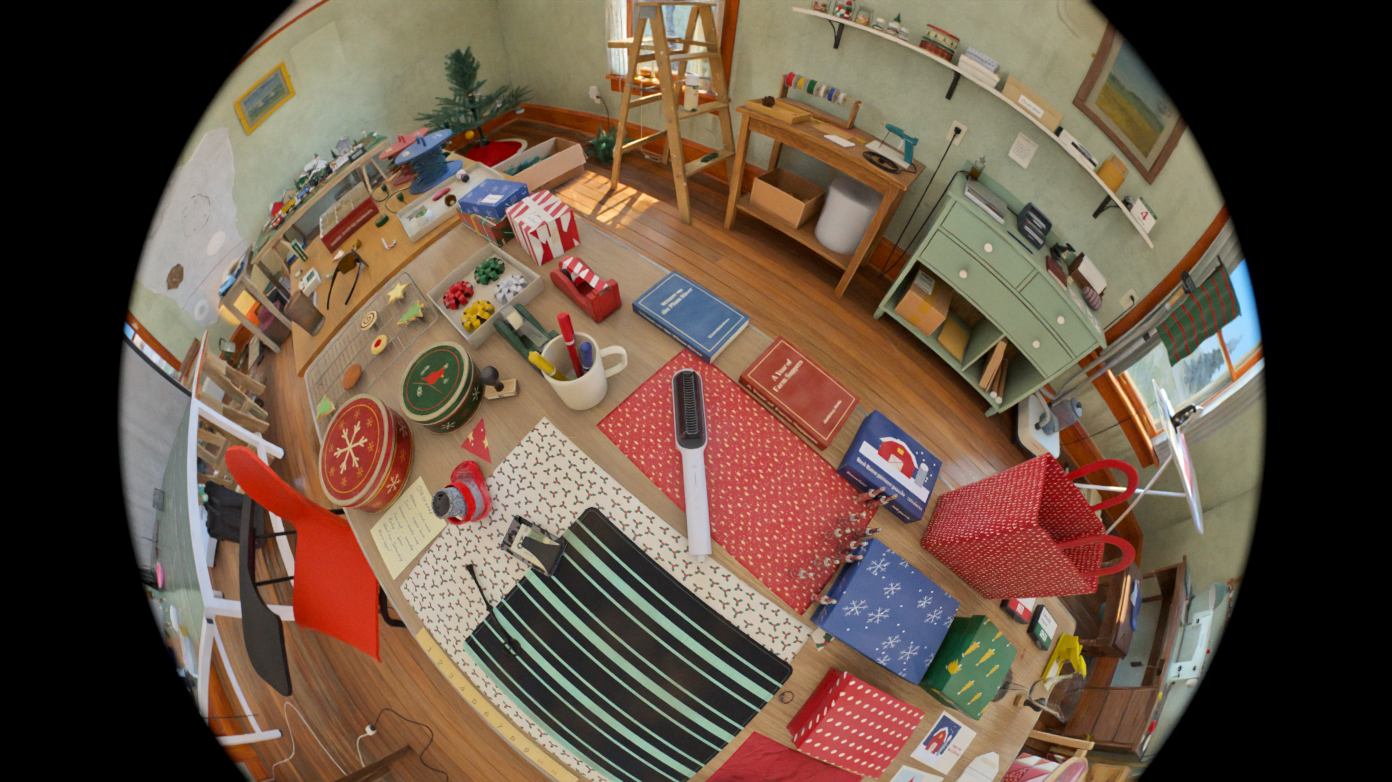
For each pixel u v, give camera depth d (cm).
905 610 36.6
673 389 51.3
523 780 70.8
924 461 46.7
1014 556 30.0
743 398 53.4
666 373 54.3
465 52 125.4
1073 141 44.4
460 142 229.2
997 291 98.6
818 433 49.5
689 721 34.4
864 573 38.7
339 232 68.6
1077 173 55.9
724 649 38.8
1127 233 49.6
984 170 92.0
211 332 87.9
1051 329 87.3
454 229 68.4
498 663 35.3
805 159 153.4
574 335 46.1
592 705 34.4
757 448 50.4
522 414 50.2
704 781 30.5
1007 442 137.0
